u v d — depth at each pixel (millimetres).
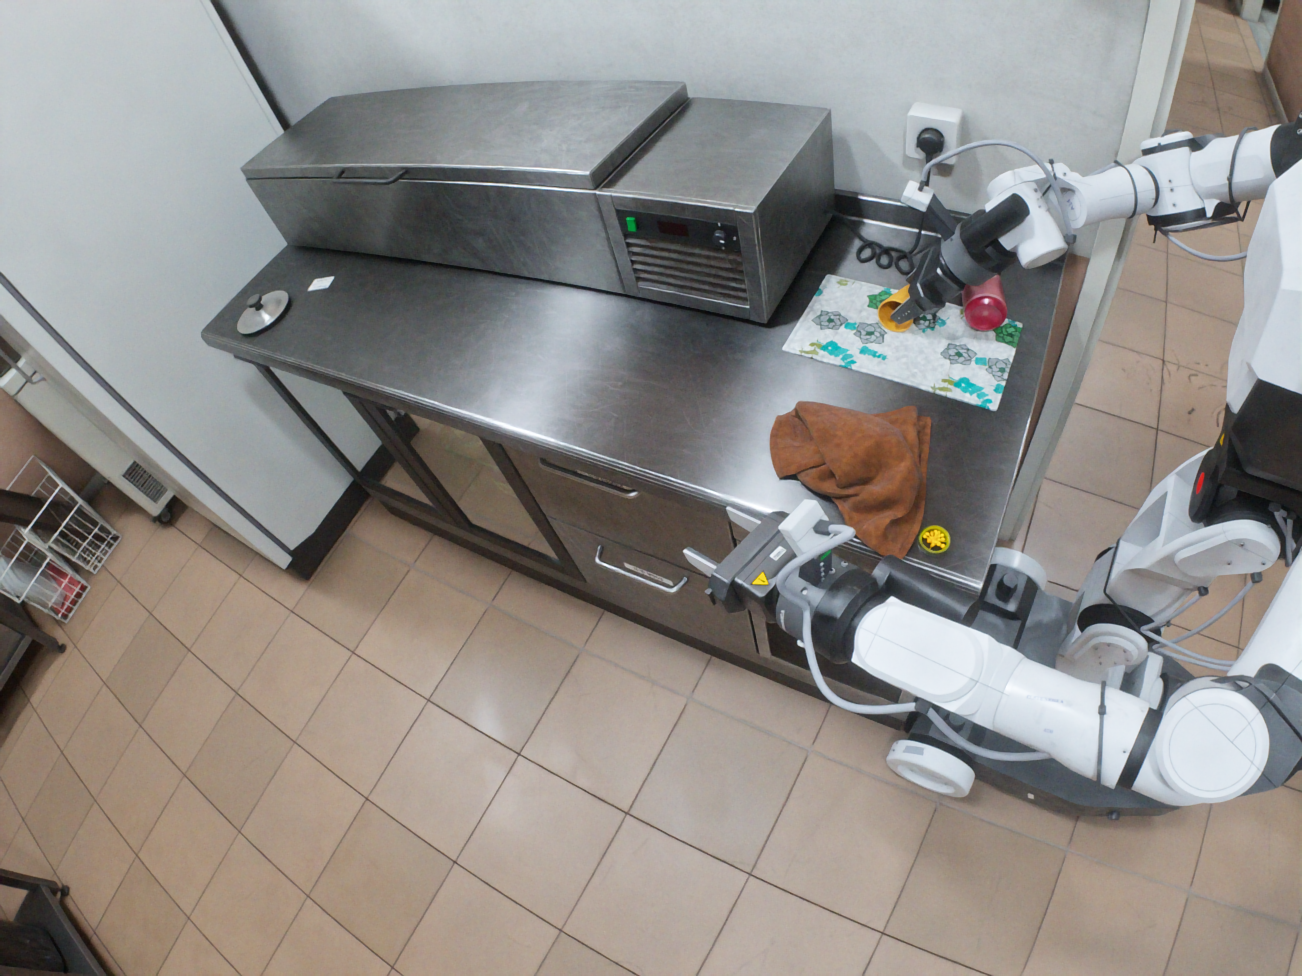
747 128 1032
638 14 1052
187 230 1438
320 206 1372
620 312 1173
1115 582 929
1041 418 1380
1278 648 364
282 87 1597
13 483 2357
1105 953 1207
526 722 1788
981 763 1357
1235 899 1179
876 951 1334
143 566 2407
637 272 1122
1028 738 485
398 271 1402
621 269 1127
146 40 1138
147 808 1828
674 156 1019
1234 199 681
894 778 1535
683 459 977
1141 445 1858
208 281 1542
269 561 2271
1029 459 1499
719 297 1079
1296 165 471
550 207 1073
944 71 903
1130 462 1837
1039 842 1378
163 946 1570
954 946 1302
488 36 1218
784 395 1005
